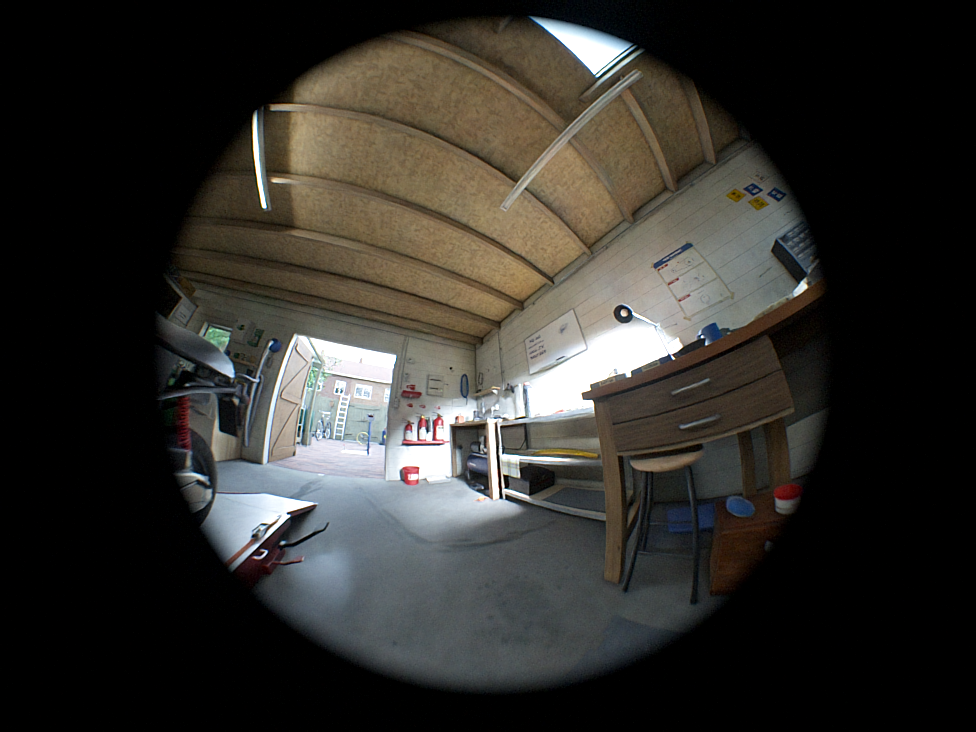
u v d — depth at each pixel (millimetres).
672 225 796
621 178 827
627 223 1182
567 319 1759
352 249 1229
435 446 2377
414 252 1571
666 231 855
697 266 676
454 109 448
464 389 3089
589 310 1546
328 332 1994
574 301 1721
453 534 785
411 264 1583
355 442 5321
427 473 2122
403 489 1547
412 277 1884
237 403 702
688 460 271
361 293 1948
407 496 1363
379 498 1178
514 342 2514
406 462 2030
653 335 998
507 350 2625
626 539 344
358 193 784
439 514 1063
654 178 711
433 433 2449
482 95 370
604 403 586
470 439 2752
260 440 878
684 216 682
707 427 247
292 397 1667
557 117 451
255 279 1017
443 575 406
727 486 306
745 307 395
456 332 3095
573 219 1305
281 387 1384
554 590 292
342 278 1592
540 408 1859
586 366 1486
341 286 1744
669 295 893
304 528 380
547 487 1324
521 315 2490
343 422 5493
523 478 1326
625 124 393
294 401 1726
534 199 1060
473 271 1921
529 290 2271
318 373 3266
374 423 6291
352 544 453
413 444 2204
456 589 328
